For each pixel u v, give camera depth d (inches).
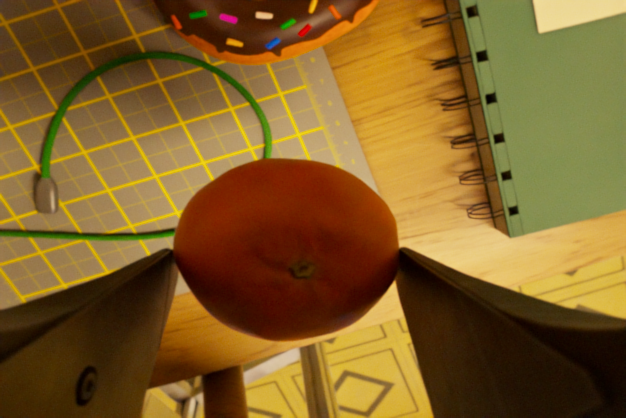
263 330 4.95
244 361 11.82
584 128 9.47
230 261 4.65
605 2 8.58
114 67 9.03
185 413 39.54
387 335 47.07
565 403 2.49
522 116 9.29
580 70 9.04
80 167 9.68
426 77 9.60
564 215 10.15
